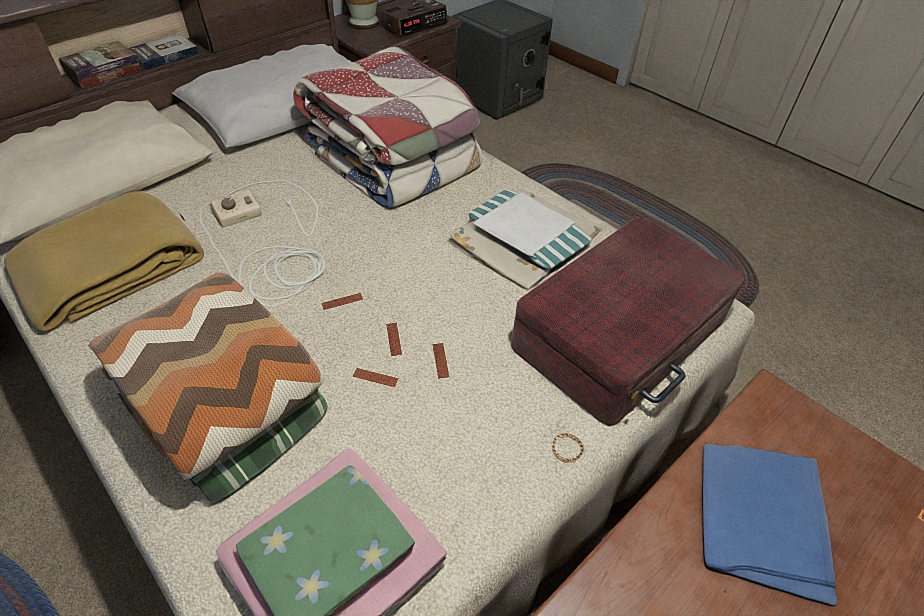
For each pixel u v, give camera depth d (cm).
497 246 159.9
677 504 117.4
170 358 111.3
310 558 96.0
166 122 181.7
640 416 126.9
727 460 122.3
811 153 293.8
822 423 130.6
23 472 179.0
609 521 171.0
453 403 128.1
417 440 121.9
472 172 186.8
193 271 154.8
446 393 129.9
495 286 152.3
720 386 159.4
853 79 265.1
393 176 167.4
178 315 118.3
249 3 213.0
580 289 130.9
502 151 301.9
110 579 158.3
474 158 182.3
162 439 99.0
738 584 107.3
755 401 134.3
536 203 167.4
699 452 125.3
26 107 185.4
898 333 221.5
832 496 119.0
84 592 156.2
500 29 295.0
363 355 136.6
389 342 139.1
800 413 132.3
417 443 121.4
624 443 123.0
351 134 168.6
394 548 97.0
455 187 180.8
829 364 210.9
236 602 100.5
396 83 177.4
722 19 294.0
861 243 256.5
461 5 311.2
